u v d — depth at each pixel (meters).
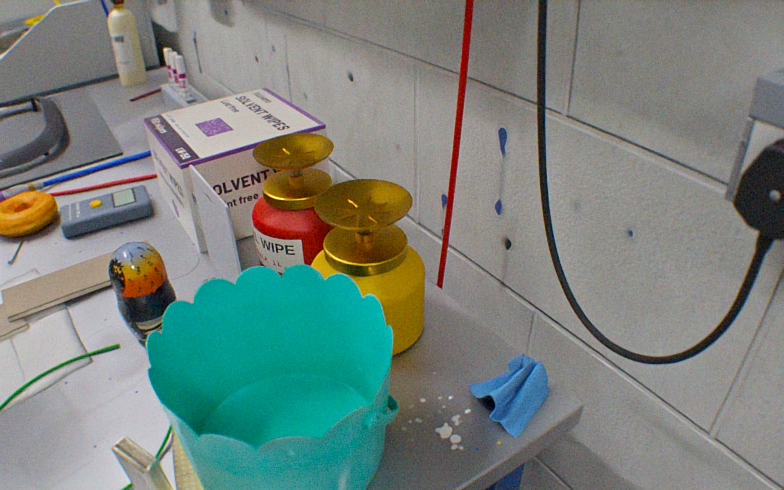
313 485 0.391
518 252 0.624
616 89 0.446
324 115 0.921
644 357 0.442
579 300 0.565
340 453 0.382
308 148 0.669
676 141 0.415
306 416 0.511
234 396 0.534
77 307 0.653
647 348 0.505
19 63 1.346
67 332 0.615
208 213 0.648
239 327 0.517
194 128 0.767
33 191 0.900
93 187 0.907
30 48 1.346
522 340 0.668
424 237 0.783
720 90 0.370
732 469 0.456
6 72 1.338
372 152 0.828
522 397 0.498
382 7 0.685
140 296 0.562
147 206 0.817
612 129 0.464
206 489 0.433
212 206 0.619
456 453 0.476
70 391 0.541
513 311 0.666
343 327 0.512
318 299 0.511
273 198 0.642
